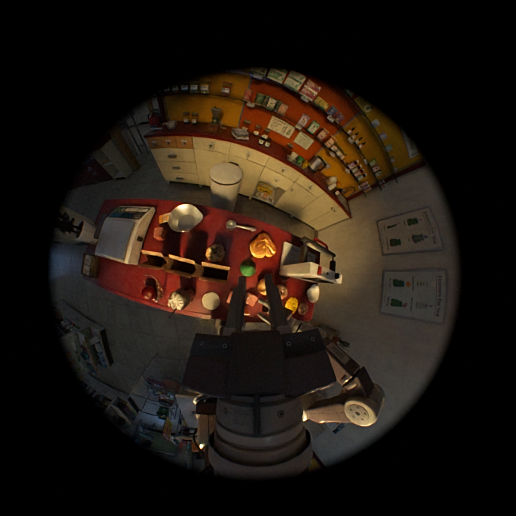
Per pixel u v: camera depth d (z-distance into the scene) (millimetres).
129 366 648
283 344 64
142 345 852
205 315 443
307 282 655
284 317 94
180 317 1133
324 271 387
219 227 470
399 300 457
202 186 1211
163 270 378
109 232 184
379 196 615
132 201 275
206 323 1254
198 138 426
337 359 164
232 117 355
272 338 50
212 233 459
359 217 996
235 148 595
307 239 416
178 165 705
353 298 1041
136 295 317
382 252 701
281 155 664
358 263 1041
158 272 368
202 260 444
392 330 448
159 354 948
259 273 538
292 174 838
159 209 353
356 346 782
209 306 443
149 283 349
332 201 1023
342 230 1322
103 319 563
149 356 870
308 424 524
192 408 445
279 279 578
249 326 1460
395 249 538
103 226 161
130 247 252
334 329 1189
